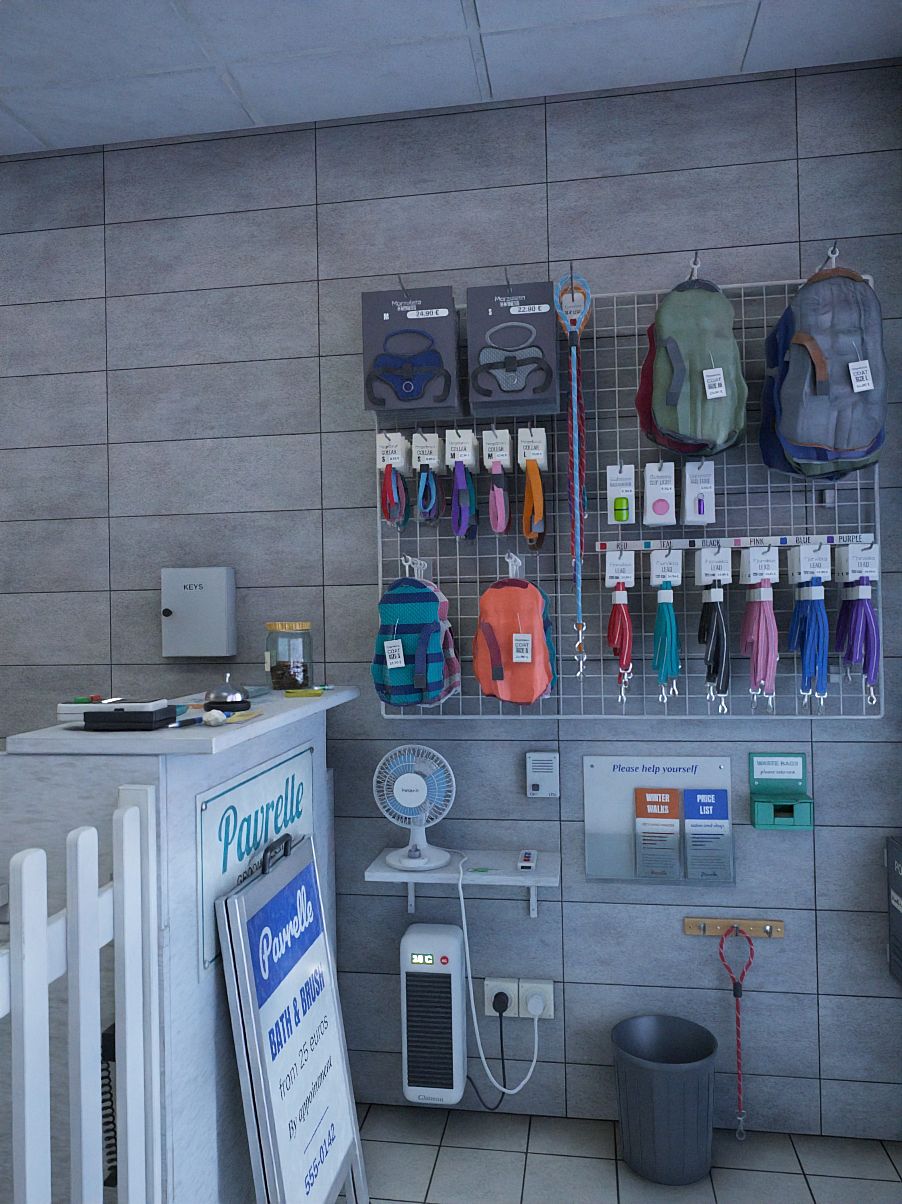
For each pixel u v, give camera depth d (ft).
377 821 7.562
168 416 7.897
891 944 6.783
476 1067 7.410
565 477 7.336
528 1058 7.342
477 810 7.427
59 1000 4.422
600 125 7.316
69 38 6.503
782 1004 7.029
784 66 7.011
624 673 6.691
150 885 4.279
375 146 7.618
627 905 7.226
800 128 7.066
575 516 6.557
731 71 7.102
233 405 7.801
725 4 6.297
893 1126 6.891
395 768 6.877
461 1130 7.152
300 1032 5.509
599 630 7.281
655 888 7.192
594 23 6.448
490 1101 7.389
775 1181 6.449
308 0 6.147
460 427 7.479
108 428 7.987
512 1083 7.361
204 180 7.863
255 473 7.763
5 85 7.063
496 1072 7.383
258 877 5.311
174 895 4.460
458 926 7.313
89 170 8.039
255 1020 4.867
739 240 7.133
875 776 6.934
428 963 7.013
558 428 7.349
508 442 6.827
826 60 6.944
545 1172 6.602
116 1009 4.113
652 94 7.252
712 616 6.536
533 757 7.272
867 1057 6.925
